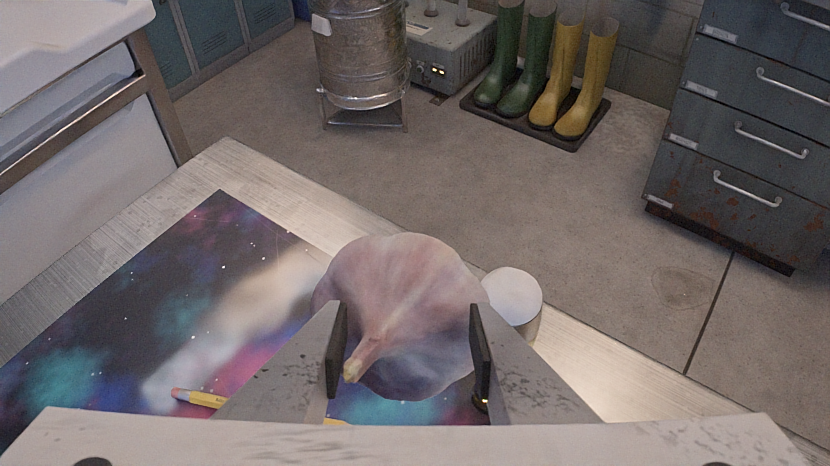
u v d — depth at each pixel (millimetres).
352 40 1735
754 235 1483
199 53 2279
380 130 2090
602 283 1577
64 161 696
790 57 1134
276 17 2540
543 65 2088
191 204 600
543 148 1986
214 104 2263
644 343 1437
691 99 1364
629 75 2135
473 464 69
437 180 1893
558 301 1543
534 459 70
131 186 809
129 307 507
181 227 575
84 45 620
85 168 728
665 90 2075
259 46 2549
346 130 2099
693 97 1357
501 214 1776
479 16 2184
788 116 1220
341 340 150
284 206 591
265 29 2519
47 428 72
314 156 2005
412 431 75
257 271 531
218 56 2368
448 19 2174
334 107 2204
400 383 166
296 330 485
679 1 1822
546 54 2059
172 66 2197
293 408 110
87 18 674
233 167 638
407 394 168
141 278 530
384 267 167
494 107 2152
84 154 718
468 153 1982
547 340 470
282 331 485
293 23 2659
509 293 320
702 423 75
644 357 453
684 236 1681
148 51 724
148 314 501
